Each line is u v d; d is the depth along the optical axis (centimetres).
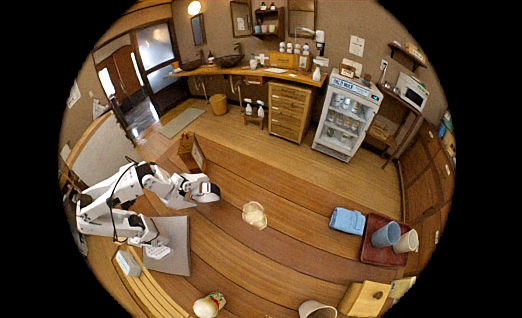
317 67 83.4
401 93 60.6
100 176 59.6
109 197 10.0
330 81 82.2
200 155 42.3
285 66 117.3
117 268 51.4
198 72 140.8
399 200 90.4
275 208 33.7
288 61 111.4
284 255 25.8
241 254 26.4
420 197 55.4
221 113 198.7
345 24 61.1
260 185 38.4
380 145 127.6
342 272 20.4
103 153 63.1
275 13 84.6
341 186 113.2
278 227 30.4
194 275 22.1
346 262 21.9
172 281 19.9
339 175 121.3
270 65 124.3
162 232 23.3
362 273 18.5
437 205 28.5
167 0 69.5
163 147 162.7
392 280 12.5
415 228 46.6
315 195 35.2
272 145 152.1
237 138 162.7
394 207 87.4
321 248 25.7
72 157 29.3
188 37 148.4
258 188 37.8
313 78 91.9
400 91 61.8
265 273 23.2
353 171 122.8
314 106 153.2
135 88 310.8
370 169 122.1
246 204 34.8
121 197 12.0
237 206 34.5
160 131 188.0
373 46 60.8
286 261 24.8
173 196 21.5
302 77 97.1
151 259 21.8
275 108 128.9
